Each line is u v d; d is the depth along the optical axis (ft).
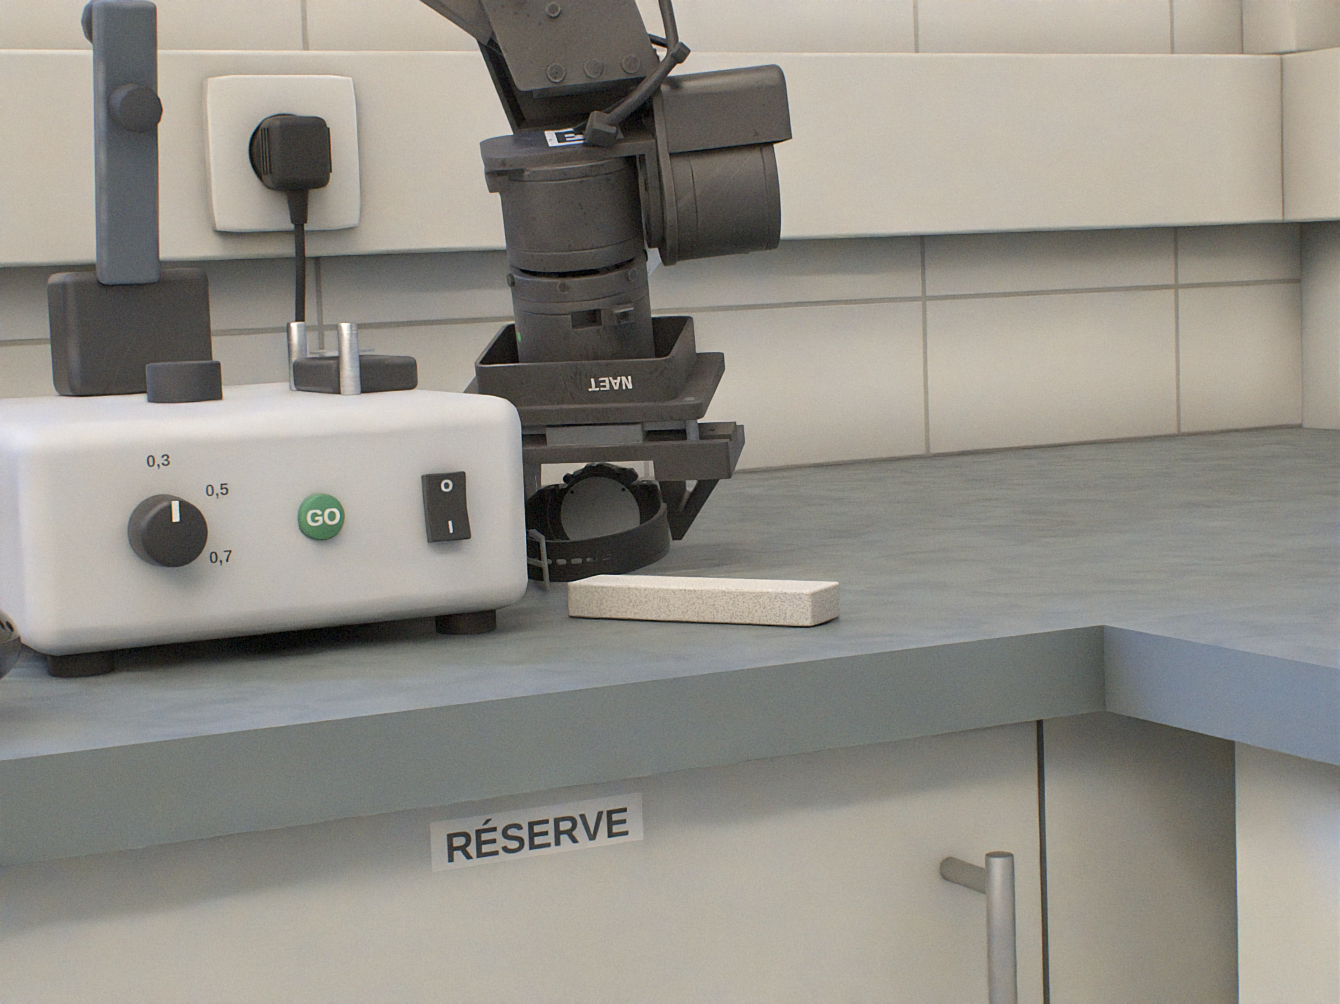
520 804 2.637
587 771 2.531
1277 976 2.785
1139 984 3.042
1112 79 5.167
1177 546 3.506
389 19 4.585
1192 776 3.056
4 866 2.268
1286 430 5.515
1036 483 4.510
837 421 5.083
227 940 2.500
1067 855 2.978
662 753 2.569
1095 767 2.988
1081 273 5.334
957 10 5.144
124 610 2.701
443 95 4.497
